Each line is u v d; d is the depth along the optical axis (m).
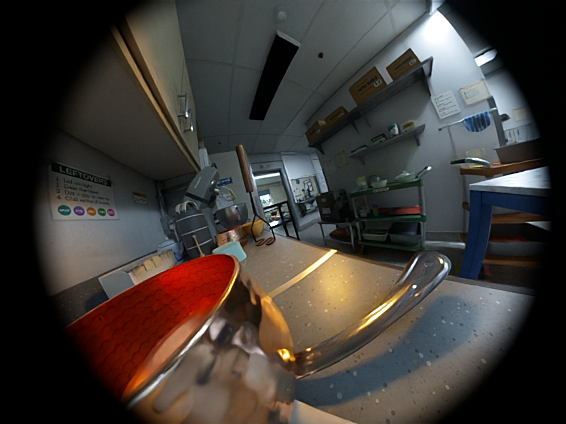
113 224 0.160
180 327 0.058
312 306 0.097
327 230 2.689
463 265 0.141
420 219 0.671
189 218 0.345
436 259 0.054
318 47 0.551
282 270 0.186
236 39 0.369
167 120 0.207
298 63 0.722
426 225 0.881
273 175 5.320
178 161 0.425
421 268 0.058
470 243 0.125
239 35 0.347
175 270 0.072
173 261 0.281
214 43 0.341
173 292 0.066
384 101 0.813
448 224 0.662
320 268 0.161
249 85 0.874
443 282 0.050
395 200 1.168
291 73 0.841
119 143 0.147
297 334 0.069
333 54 0.625
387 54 0.485
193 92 0.668
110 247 0.134
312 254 0.212
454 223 0.606
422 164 0.777
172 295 0.065
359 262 0.140
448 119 0.416
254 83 0.868
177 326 0.056
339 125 1.327
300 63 0.724
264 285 0.154
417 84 0.472
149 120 0.166
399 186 0.772
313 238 2.479
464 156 0.414
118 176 0.194
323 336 0.062
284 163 3.180
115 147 0.145
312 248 0.238
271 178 6.091
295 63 0.718
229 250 0.253
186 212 0.339
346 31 0.377
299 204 3.404
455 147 0.457
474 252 0.111
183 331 0.057
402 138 0.811
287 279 0.157
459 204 0.543
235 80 0.752
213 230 0.554
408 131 0.661
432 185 0.746
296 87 1.066
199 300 0.084
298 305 0.103
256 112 1.297
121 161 0.198
